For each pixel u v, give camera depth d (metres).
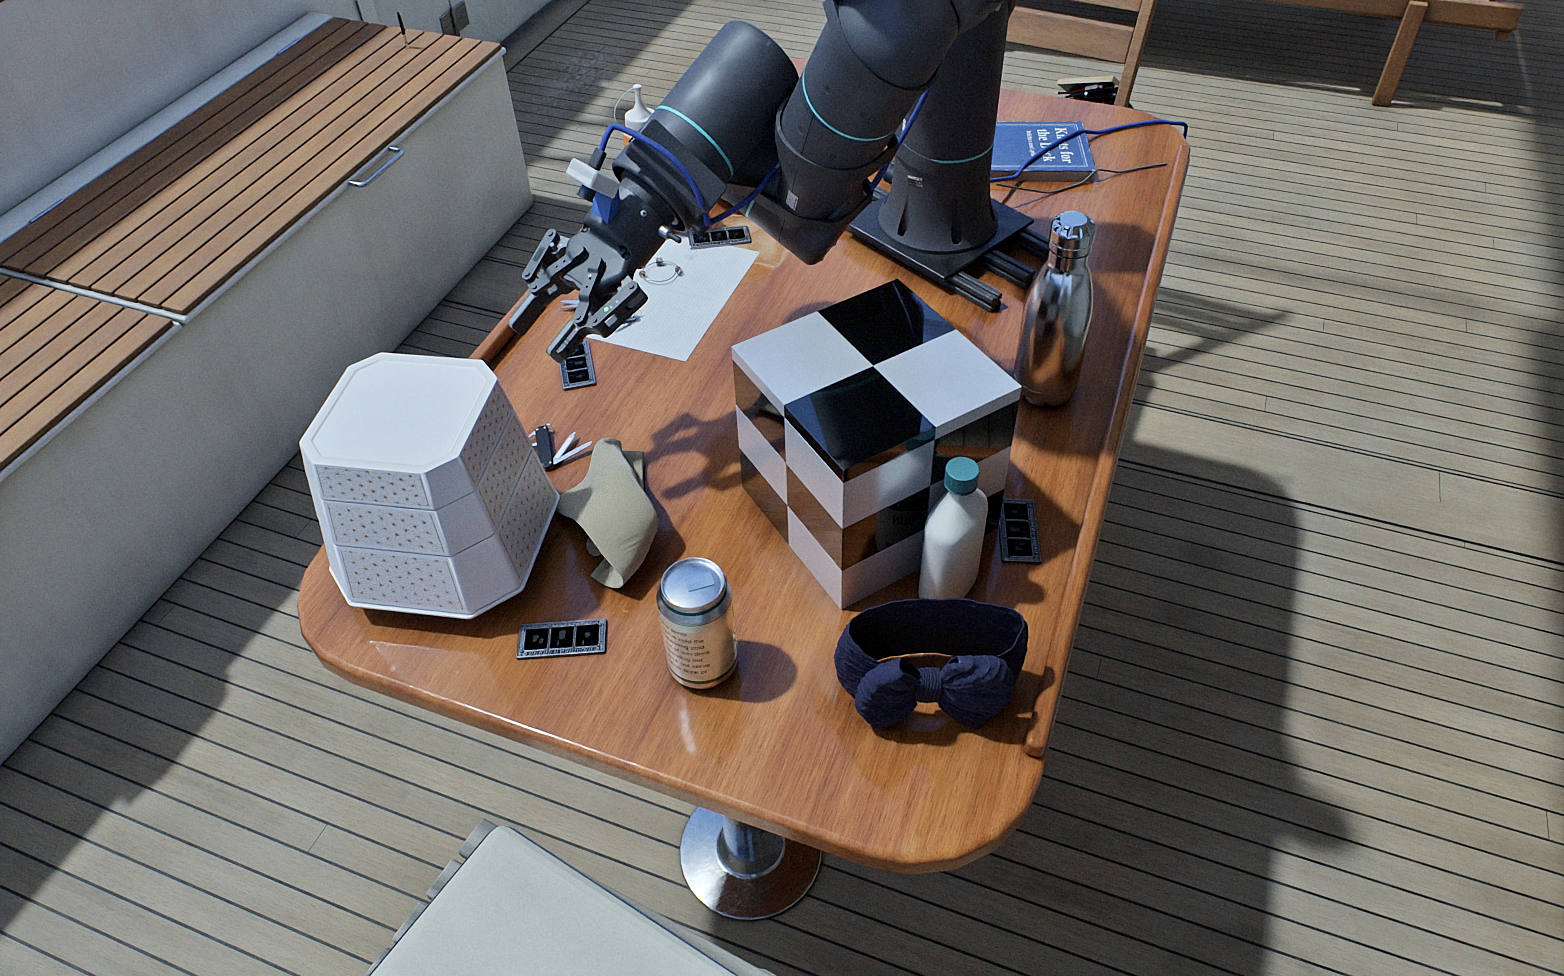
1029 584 1.088
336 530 1.001
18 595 1.777
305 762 1.815
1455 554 2.048
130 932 1.629
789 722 0.989
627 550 1.075
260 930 1.626
